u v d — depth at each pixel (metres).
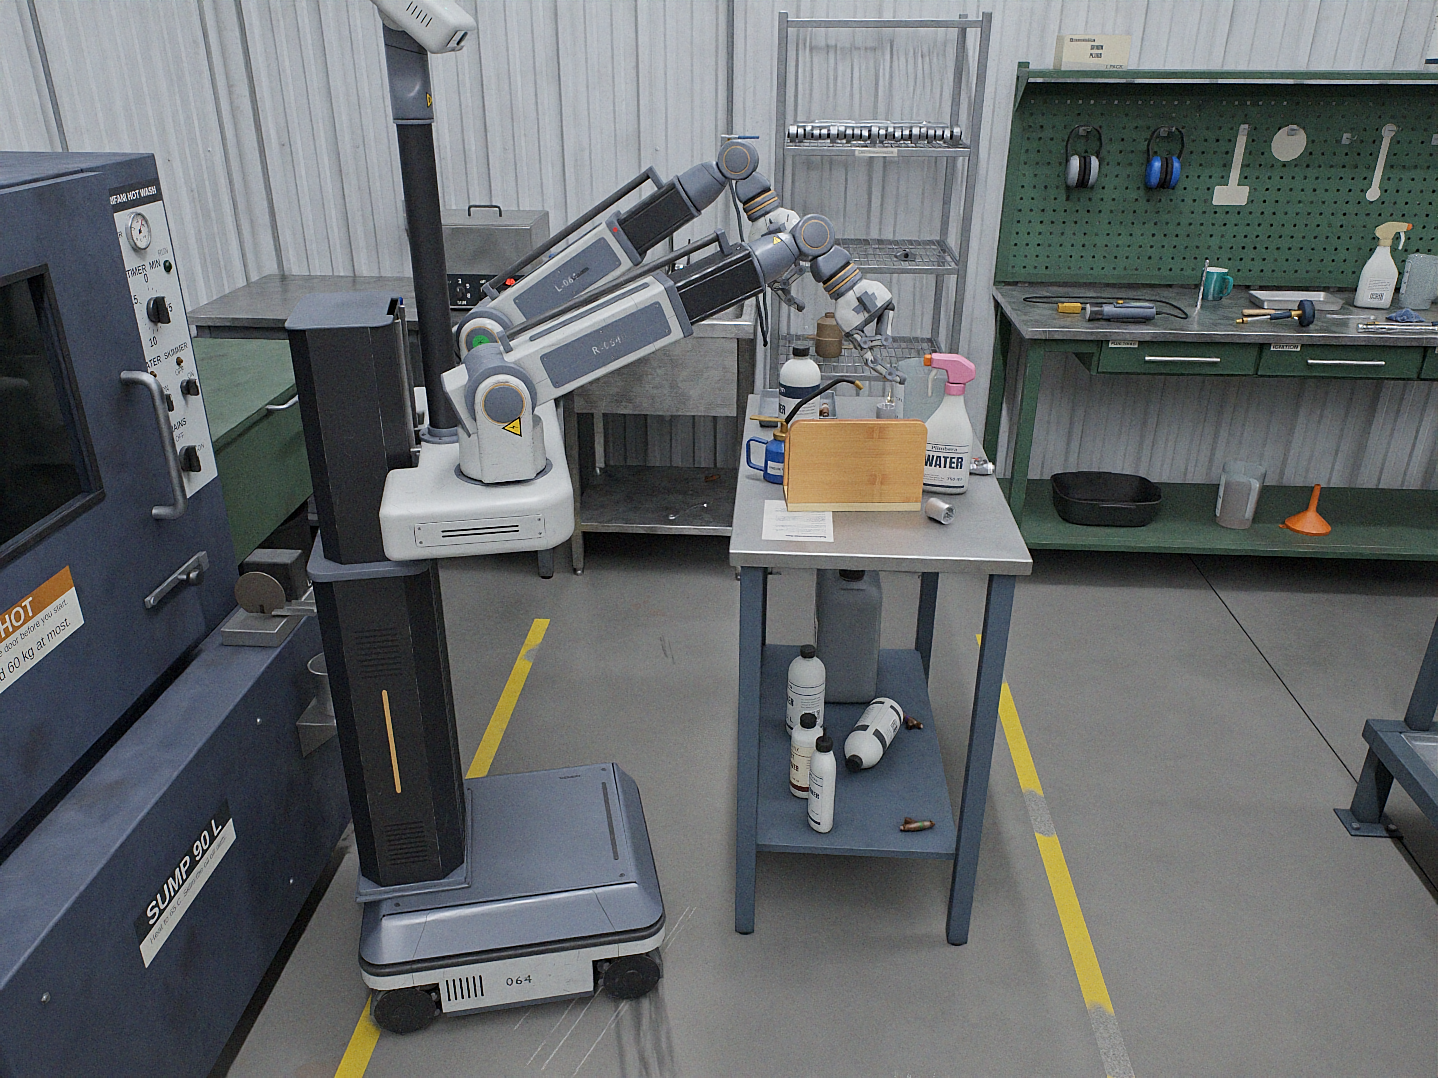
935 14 3.542
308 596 2.241
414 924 1.997
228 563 2.222
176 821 1.760
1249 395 3.994
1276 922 2.341
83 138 3.037
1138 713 3.052
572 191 3.833
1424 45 3.483
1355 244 3.703
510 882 2.070
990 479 2.209
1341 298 3.690
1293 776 2.797
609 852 2.146
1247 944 2.285
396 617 1.809
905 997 2.158
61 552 1.654
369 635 1.813
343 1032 2.080
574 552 3.768
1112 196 3.691
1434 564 3.903
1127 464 4.137
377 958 1.978
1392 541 3.651
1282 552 3.597
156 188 1.927
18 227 1.540
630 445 4.234
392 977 1.988
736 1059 2.027
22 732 1.580
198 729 1.868
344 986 2.179
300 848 2.229
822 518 2.031
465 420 1.611
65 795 1.707
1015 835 2.591
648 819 2.640
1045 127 3.615
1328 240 3.704
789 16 3.573
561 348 1.606
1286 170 3.621
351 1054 2.034
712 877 2.460
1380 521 3.799
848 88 3.652
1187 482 4.144
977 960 2.244
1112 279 3.806
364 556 1.780
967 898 2.221
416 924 1.998
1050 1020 2.109
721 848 2.547
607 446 4.242
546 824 2.221
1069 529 3.732
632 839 2.195
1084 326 3.338
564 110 3.722
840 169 3.762
